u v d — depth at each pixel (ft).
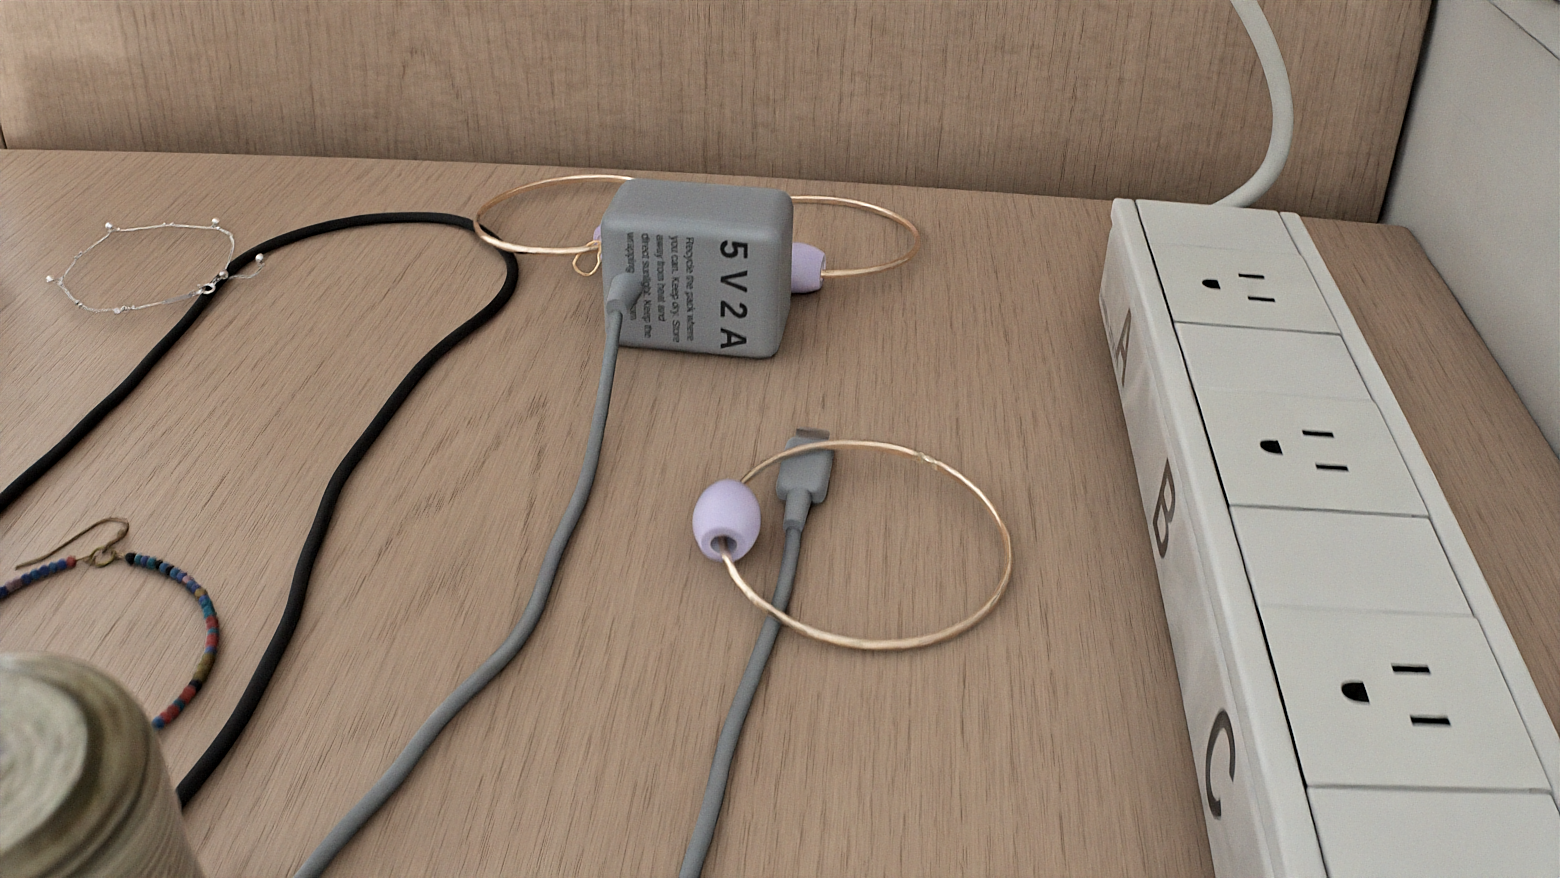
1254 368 1.026
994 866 0.784
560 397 1.187
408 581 0.978
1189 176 1.626
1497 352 1.312
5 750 0.488
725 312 1.215
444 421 1.150
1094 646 0.945
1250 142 1.594
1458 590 0.812
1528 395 1.238
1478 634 0.778
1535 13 1.197
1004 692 0.906
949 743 0.866
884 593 0.987
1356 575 0.822
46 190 1.529
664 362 1.241
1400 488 0.901
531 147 1.672
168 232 1.438
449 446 1.120
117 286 1.334
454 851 0.779
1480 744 0.703
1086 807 0.823
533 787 0.823
